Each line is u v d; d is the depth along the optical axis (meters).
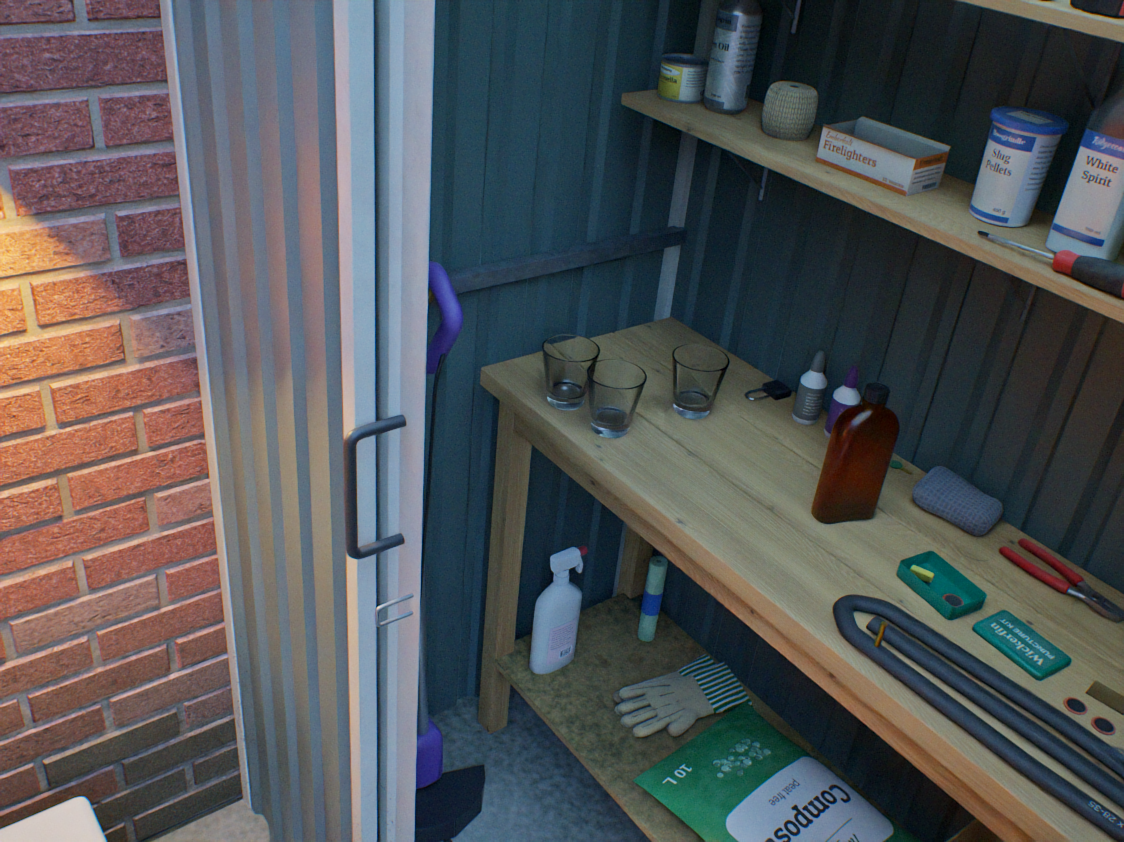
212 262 1.403
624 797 1.843
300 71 1.041
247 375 1.409
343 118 0.956
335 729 1.459
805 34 1.630
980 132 1.441
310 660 1.483
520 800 2.075
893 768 1.885
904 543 1.473
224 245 1.314
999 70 1.397
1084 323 1.405
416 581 1.227
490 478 1.990
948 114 1.485
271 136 1.140
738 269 1.883
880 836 1.734
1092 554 1.470
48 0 1.199
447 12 1.493
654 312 2.065
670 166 1.902
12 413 1.400
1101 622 1.368
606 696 2.039
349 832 1.565
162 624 1.717
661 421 1.689
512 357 1.875
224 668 1.842
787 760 1.833
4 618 1.546
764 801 1.745
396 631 1.314
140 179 1.356
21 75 1.219
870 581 1.398
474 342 1.804
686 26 1.753
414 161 0.981
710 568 1.428
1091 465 1.436
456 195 1.637
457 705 2.266
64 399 1.434
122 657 1.708
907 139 1.440
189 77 1.277
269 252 1.232
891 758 1.883
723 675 2.069
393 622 1.308
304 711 1.557
